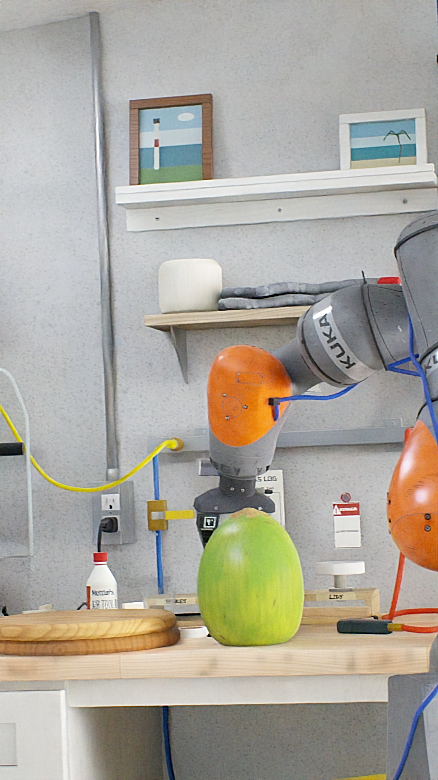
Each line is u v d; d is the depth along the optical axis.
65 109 3.524
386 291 2.777
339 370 2.777
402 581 3.362
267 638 2.823
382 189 3.366
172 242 3.472
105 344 3.466
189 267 3.332
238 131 3.455
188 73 3.479
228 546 2.833
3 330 3.532
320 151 3.423
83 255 3.506
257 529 2.839
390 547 3.368
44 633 2.806
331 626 3.134
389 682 2.445
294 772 3.387
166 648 2.860
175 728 3.435
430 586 3.351
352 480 3.387
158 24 3.494
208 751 3.421
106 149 3.505
